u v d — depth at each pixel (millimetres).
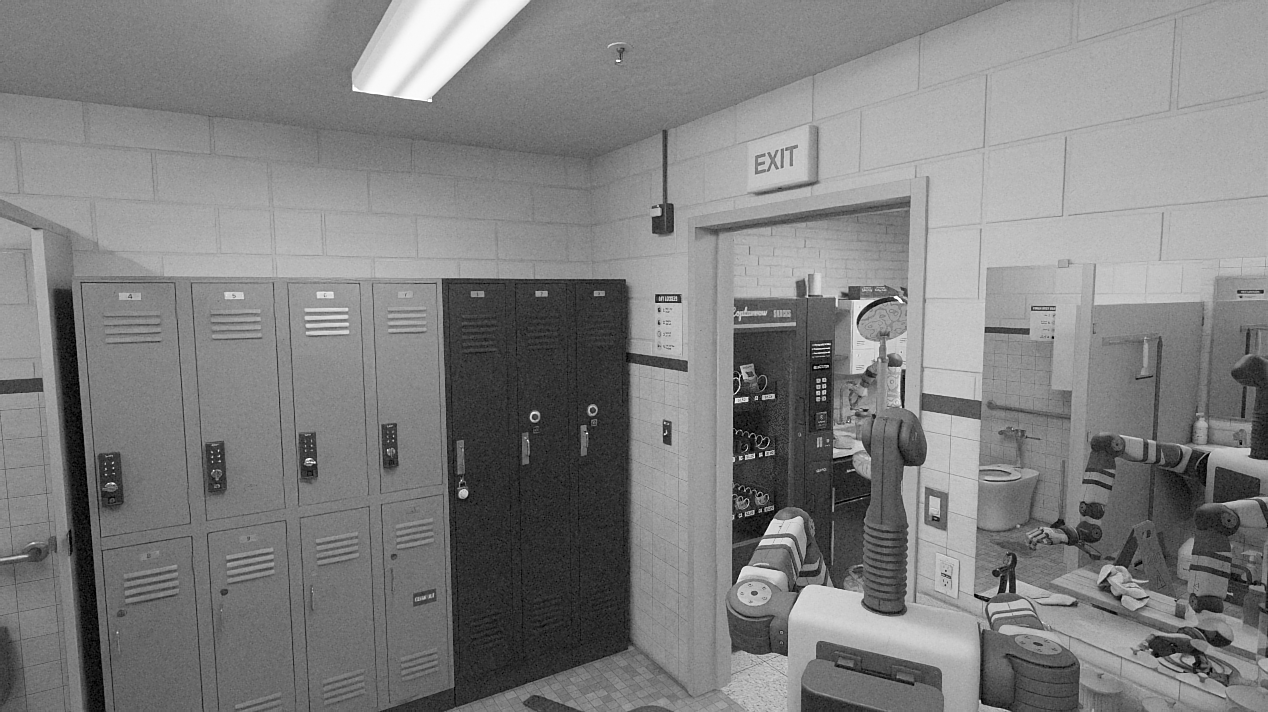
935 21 1807
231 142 2742
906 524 1016
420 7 1500
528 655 3122
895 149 1985
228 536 2438
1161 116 1427
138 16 1737
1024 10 1652
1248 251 1314
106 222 2547
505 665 3063
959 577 1878
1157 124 1429
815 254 4586
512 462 3011
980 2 1691
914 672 945
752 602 1131
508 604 3050
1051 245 1625
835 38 1923
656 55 2049
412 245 3154
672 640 3162
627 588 3394
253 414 2453
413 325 2736
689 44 1961
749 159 2460
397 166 3093
